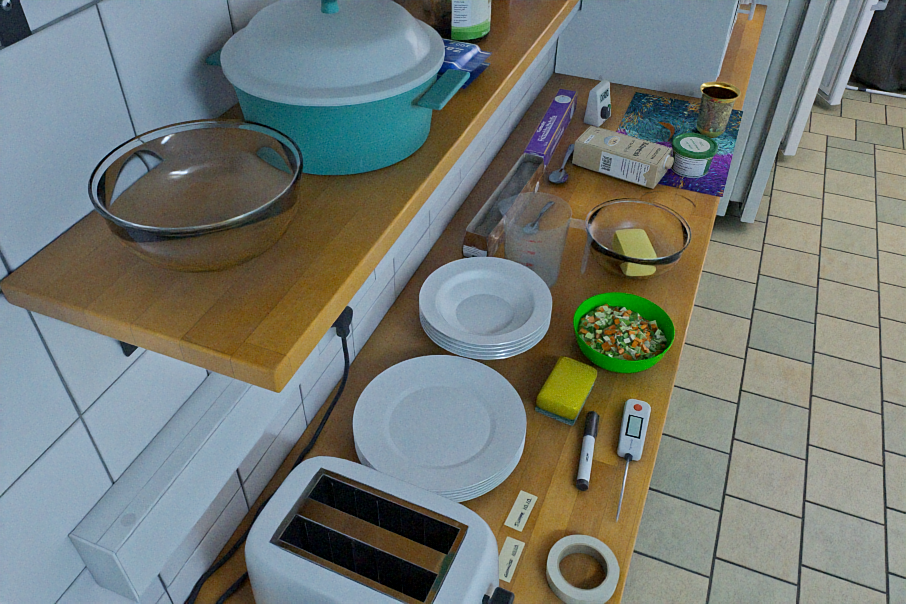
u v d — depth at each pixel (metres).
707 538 1.976
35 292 0.549
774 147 2.738
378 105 0.624
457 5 0.843
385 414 1.110
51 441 0.653
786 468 2.143
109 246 0.590
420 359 1.178
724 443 2.207
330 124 0.625
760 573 1.905
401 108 0.642
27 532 0.653
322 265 0.574
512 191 1.577
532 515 1.030
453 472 1.031
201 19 0.694
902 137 3.556
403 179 0.664
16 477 0.625
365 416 1.097
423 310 1.228
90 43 0.583
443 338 1.204
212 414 0.811
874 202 3.149
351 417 1.156
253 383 0.508
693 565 1.918
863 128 3.614
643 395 1.193
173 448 0.777
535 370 1.231
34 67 0.543
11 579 0.650
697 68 1.908
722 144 1.775
